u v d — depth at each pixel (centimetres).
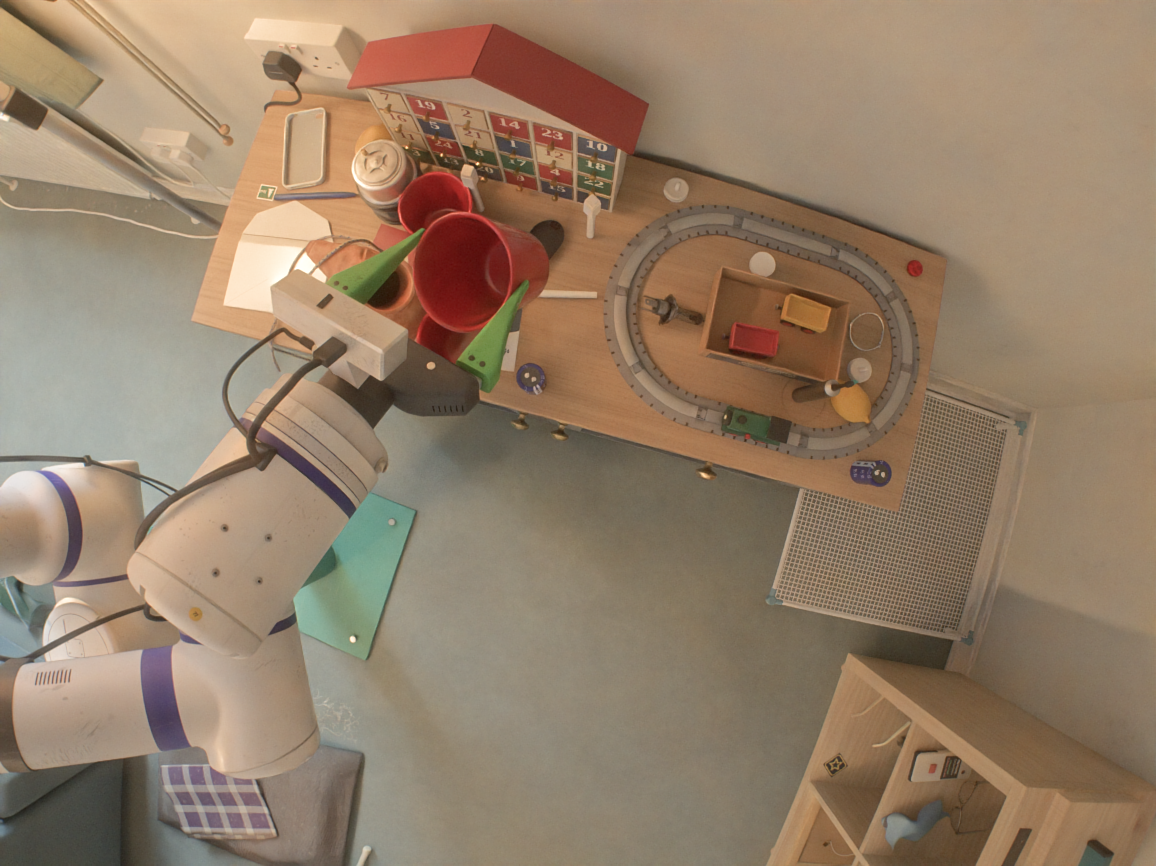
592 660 160.4
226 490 33.2
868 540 161.4
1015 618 139.7
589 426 84.4
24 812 108.5
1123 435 117.2
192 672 41.1
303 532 35.3
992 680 140.4
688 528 161.6
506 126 67.4
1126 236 61.0
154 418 162.6
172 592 30.3
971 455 149.4
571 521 161.6
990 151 58.2
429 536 161.5
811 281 85.1
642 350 84.3
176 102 99.8
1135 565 104.4
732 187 85.6
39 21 70.3
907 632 160.5
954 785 111.3
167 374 163.0
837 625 160.6
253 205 85.6
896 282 85.2
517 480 162.0
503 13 60.8
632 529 161.6
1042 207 64.0
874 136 64.5
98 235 164.6
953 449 162.2
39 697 34.6
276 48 69.8
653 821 158.6
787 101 63.8
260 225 85.0
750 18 51.9
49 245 164.6
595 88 61.6
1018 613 139.2
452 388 41.4
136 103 102.3
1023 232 71.5
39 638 160.0
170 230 164.5
